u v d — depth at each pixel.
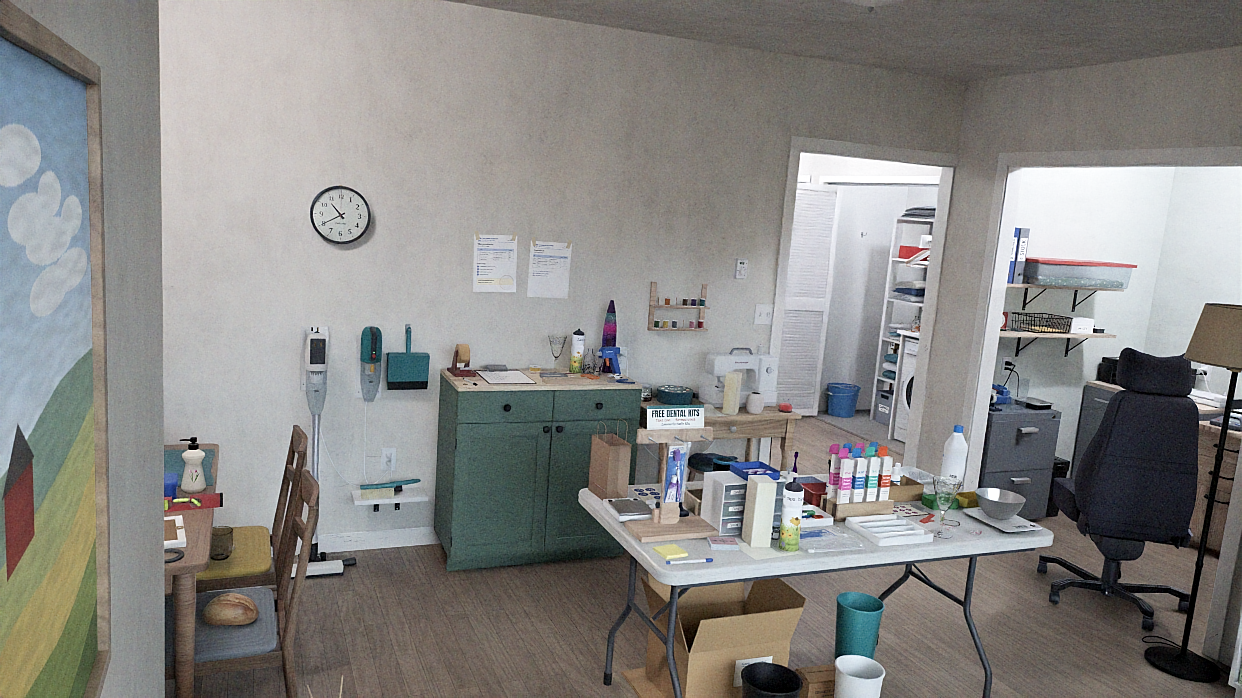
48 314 0.679
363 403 4.276
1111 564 4.453
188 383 3.971
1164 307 6.117
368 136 4.072
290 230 4.018
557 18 4.297
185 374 3.960
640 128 4.562
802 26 4.064
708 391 4.711
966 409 5.249
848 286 8.135
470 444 4.083
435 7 4.084
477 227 4.334
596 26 4.382
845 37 4.244
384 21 4.013
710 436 2.891
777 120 4.851
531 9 4.133
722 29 4.265
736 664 3.161
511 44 4.242
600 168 4.518
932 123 5.241
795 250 7.638
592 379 4.380
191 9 3.725
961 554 2.972
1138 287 6.126
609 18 4.204
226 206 3.903
